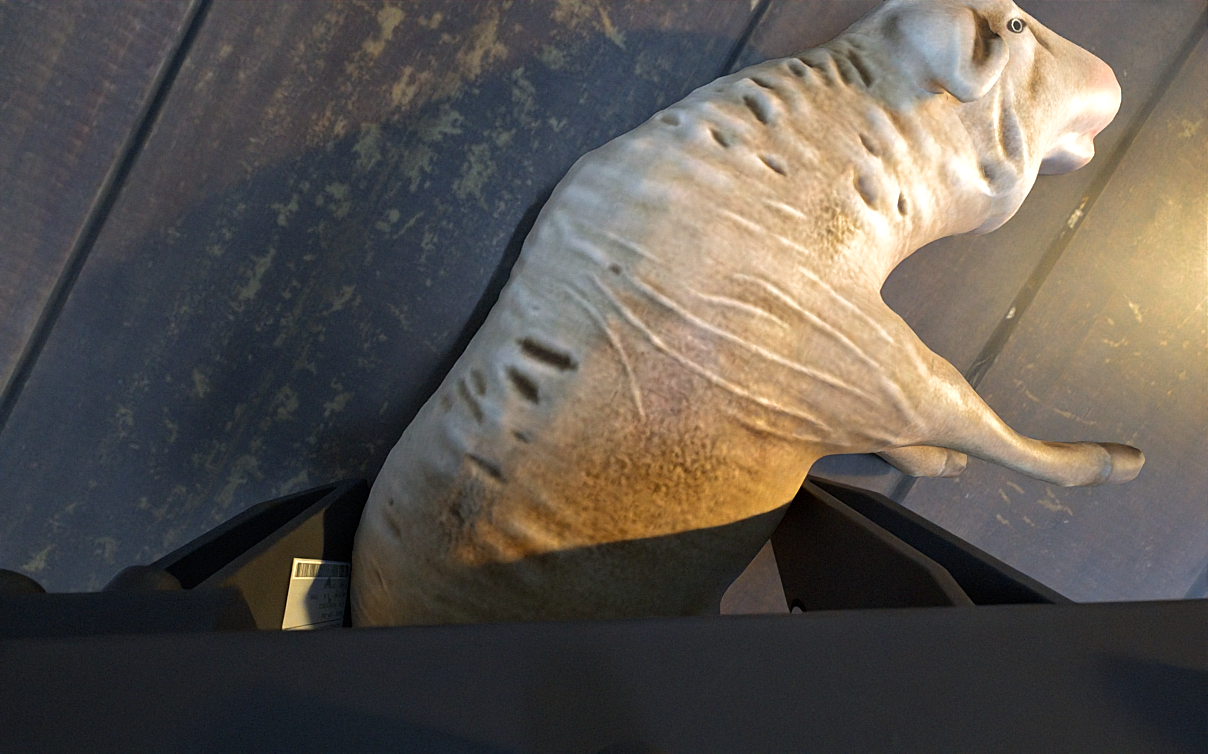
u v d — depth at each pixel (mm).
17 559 102
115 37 91
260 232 98
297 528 68
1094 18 108
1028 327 117
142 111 93
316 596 72
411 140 98
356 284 101
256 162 96
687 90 102
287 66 94
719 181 70
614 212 70
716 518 72
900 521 80
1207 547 130
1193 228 117
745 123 72
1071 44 84
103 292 96
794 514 90
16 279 94
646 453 69
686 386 69
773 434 73
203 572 71
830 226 74
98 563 103
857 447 77
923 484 120
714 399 70
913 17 75
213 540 71
